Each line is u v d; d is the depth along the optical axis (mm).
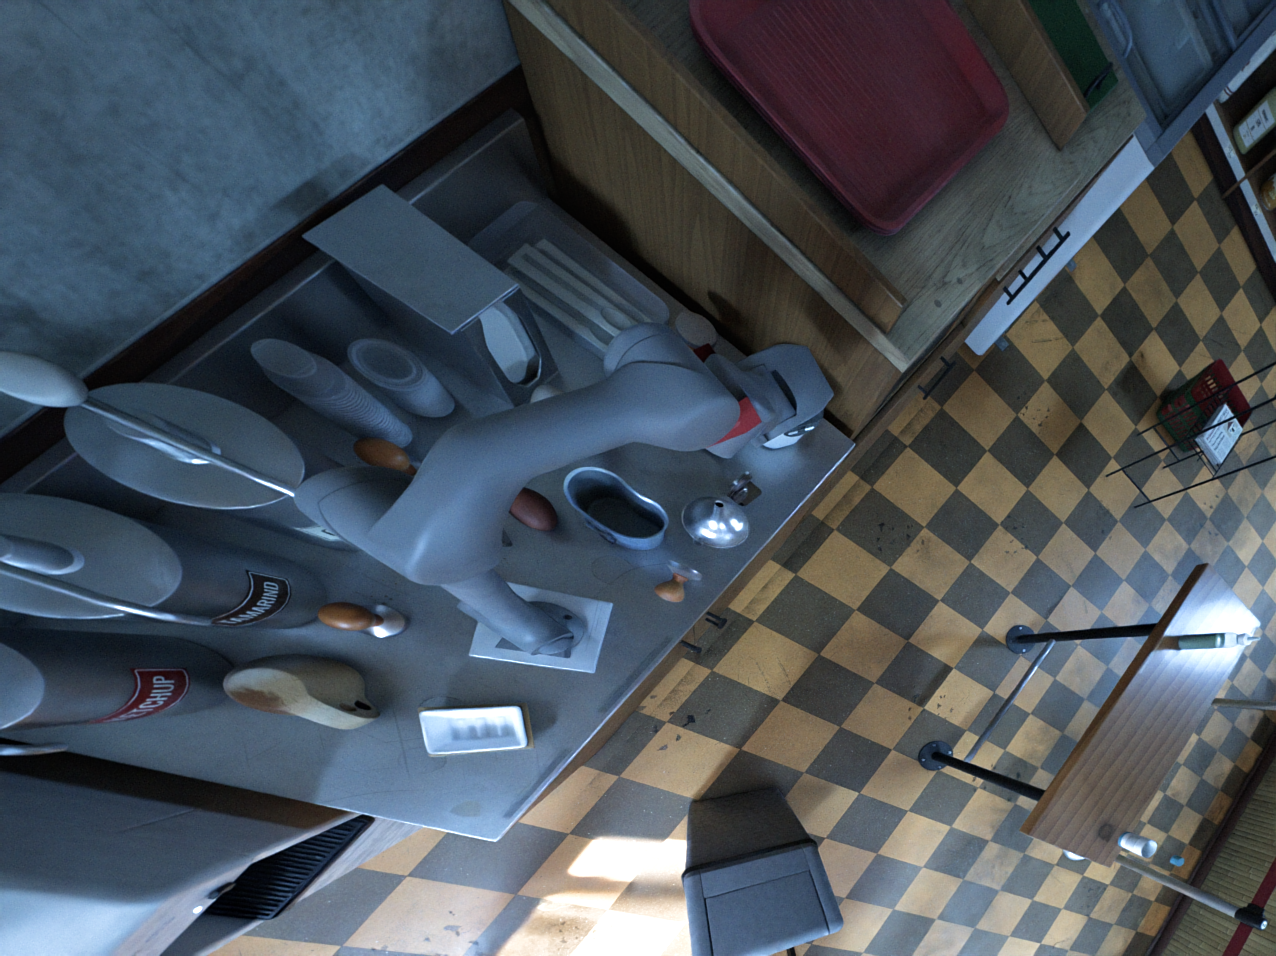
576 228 632
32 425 403
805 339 700
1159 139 1109
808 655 1768
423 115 467
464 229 558
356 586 589
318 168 434
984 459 1989
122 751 525
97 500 463
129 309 402
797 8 519
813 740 1830
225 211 407
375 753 620
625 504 699
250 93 373
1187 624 1320
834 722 1859
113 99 327
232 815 601
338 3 376
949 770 2158
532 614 542
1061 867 2623
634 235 650
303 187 435
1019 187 688
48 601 380
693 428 310
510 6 453
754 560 903
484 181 539
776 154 542
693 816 1490
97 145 335
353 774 614
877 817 2018
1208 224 2381
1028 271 1488
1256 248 2535
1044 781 2455
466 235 565
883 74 570
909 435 1818
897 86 580
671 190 564
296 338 500
